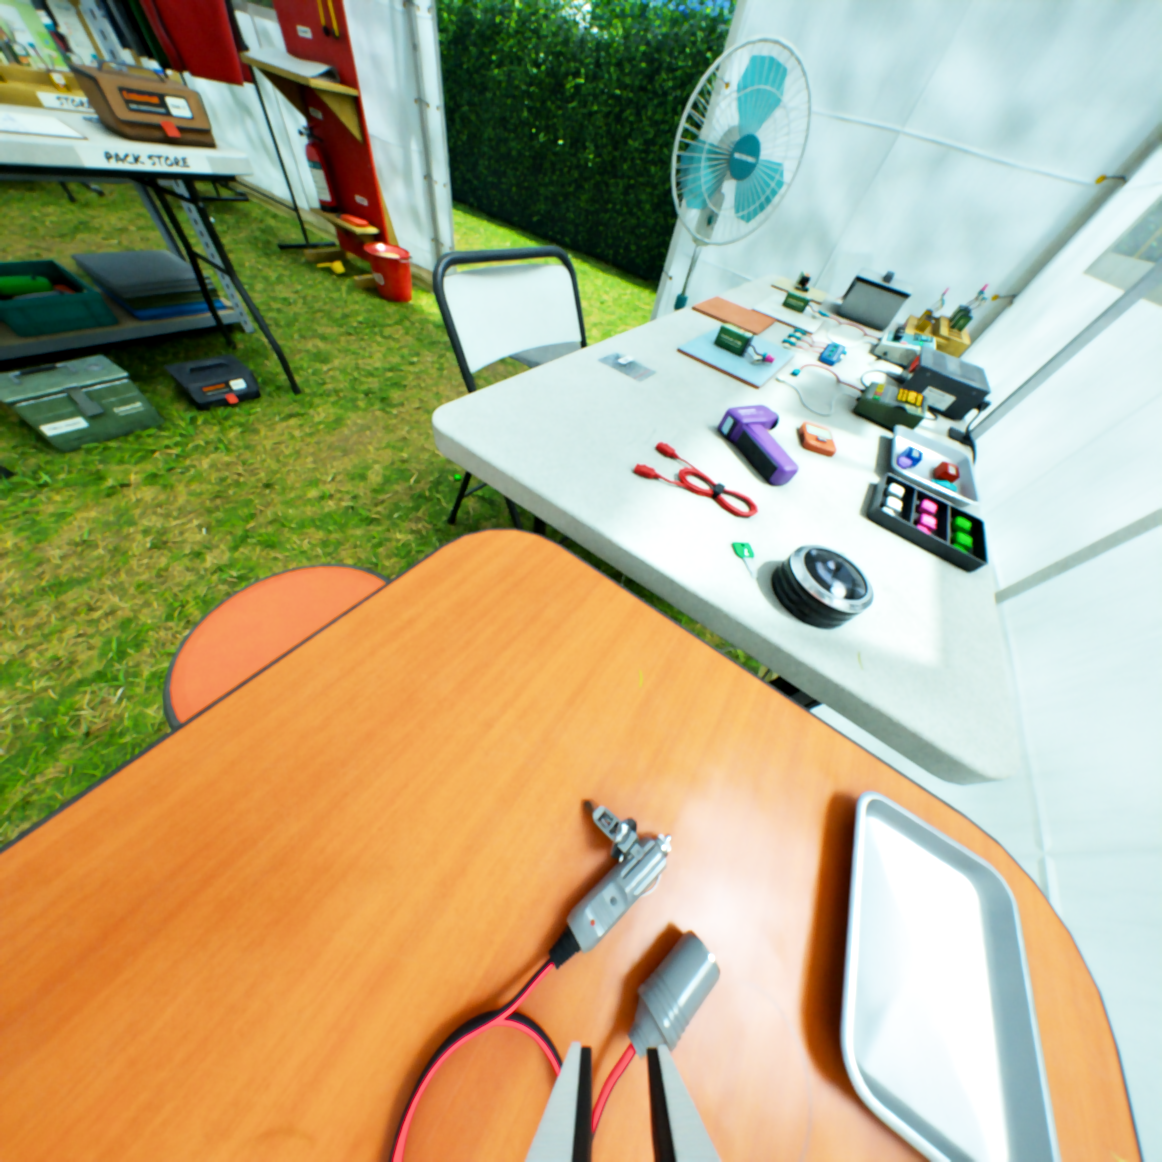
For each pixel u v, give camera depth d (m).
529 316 0.910
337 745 0.242
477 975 0.192
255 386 1.540
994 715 0.354
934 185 1.218
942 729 0.334
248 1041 0.167
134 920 0.182
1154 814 0.287
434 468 1.512
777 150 1.364
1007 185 1.143
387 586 0.321
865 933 0.228
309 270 2.500
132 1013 0.166
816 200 1.382
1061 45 0.977
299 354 1.847
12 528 1.039
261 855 0.204
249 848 0.205
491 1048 0.178
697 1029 0.194
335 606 0.593
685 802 0.259
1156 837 0.279
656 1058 0.059
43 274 1.552
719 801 0.263
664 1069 0.057
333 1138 0.156
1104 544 0.453
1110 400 0.586
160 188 1.165
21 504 1.072
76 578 0.987
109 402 1.246
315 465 1.400
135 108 0.988
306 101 2.149
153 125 1.026
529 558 0.368
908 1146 0.183
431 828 0.225
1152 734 0.314
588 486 0.455
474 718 0.268
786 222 1.461
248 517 1.191
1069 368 0.736
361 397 1.720
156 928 0.182
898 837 0.266
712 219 1.335
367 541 1.231
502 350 0.873
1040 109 1.043
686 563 0.404
